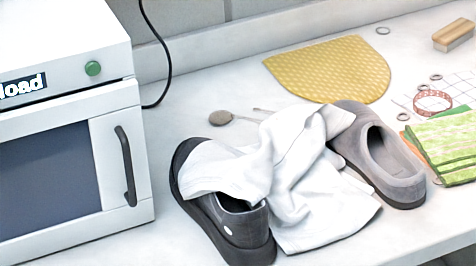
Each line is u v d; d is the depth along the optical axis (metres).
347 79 1.875
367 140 1.705
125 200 1.505
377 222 1.541
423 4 2.110
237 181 1.462
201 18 1.904
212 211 1.488
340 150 1.663
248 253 1.437
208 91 1.865
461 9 2.115
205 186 1.477
